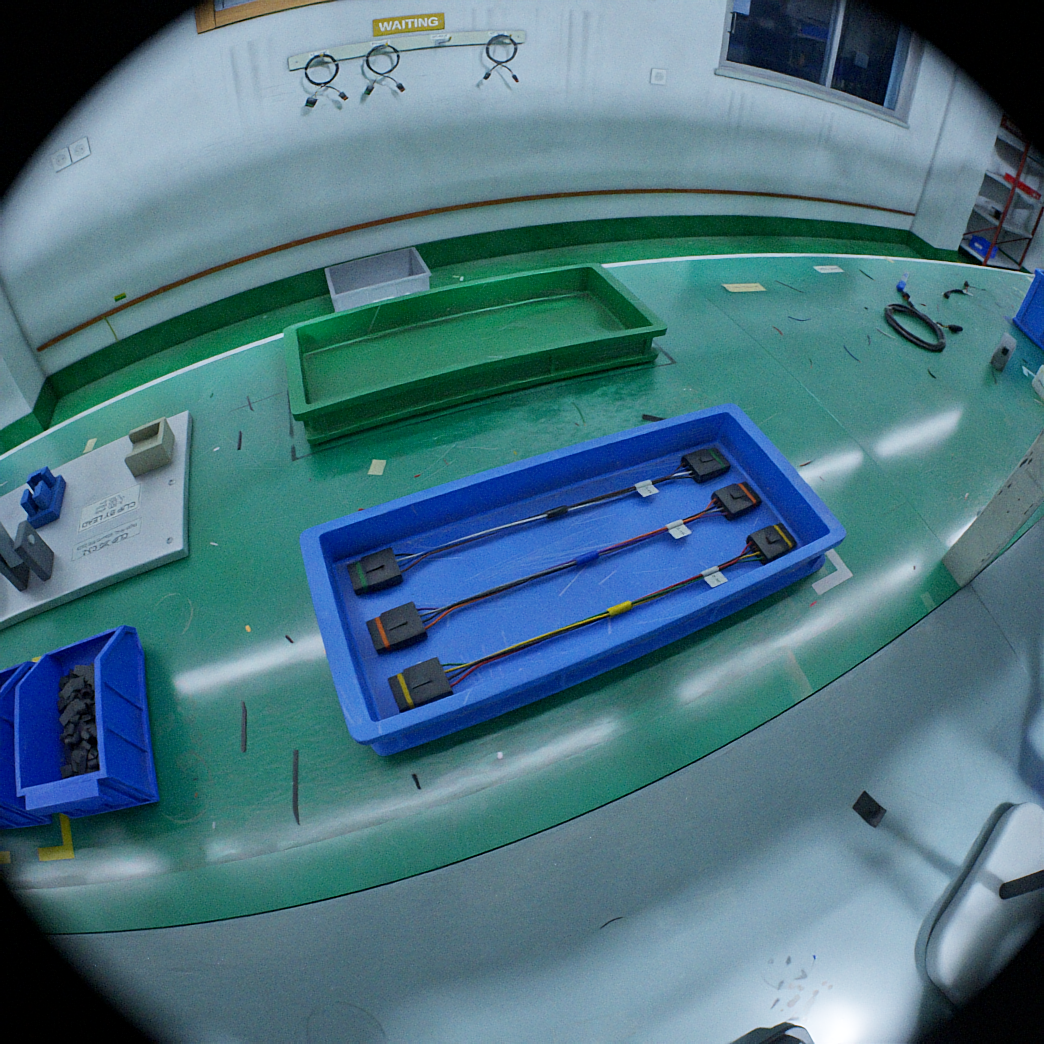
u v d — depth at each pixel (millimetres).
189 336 2057
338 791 348
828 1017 242
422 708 339
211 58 1173
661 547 471
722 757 372
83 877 269
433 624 413
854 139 2427
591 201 2388
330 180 1835
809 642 427
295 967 266
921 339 737
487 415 573
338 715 382
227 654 403
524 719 388
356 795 347
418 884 314
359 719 332
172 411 580
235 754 355
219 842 313
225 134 1462
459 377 558
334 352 628
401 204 2061
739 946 286
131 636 382
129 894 272
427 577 446
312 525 483
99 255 1542
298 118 1554
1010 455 599
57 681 347
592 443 482
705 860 327
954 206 2776
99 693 296
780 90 2067
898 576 469
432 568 451
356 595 433
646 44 1737
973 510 527
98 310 1717
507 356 554
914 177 2785
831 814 341
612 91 1916
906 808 337
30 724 285
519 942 293
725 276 804
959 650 420
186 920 271
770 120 2225
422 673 383
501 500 482
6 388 1470
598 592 443
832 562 475
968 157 2393
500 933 296
